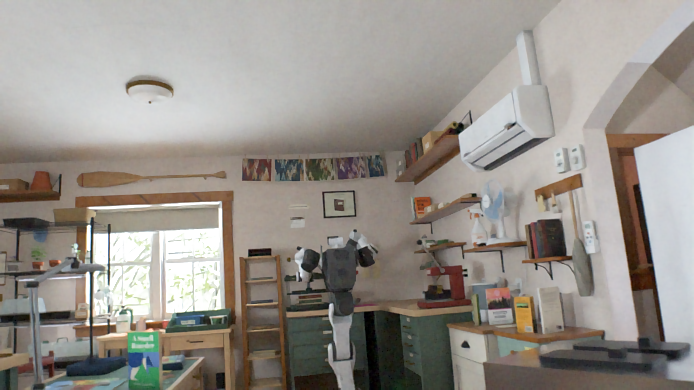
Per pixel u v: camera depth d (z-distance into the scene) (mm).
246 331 3923
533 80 2496
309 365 3741
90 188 4310
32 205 4197
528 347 2104
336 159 4693
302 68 2844
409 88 3265
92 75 2695
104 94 2967
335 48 2628
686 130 1844
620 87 2005
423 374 2915
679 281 1915
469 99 3419
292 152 4626
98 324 4152
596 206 2124
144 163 4433
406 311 3141
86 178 4282
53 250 4157
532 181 2641
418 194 4711
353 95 3320
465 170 3553
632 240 2619
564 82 2300
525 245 2636
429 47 2691
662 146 1971
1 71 2531
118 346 3631
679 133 1878
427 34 2542
